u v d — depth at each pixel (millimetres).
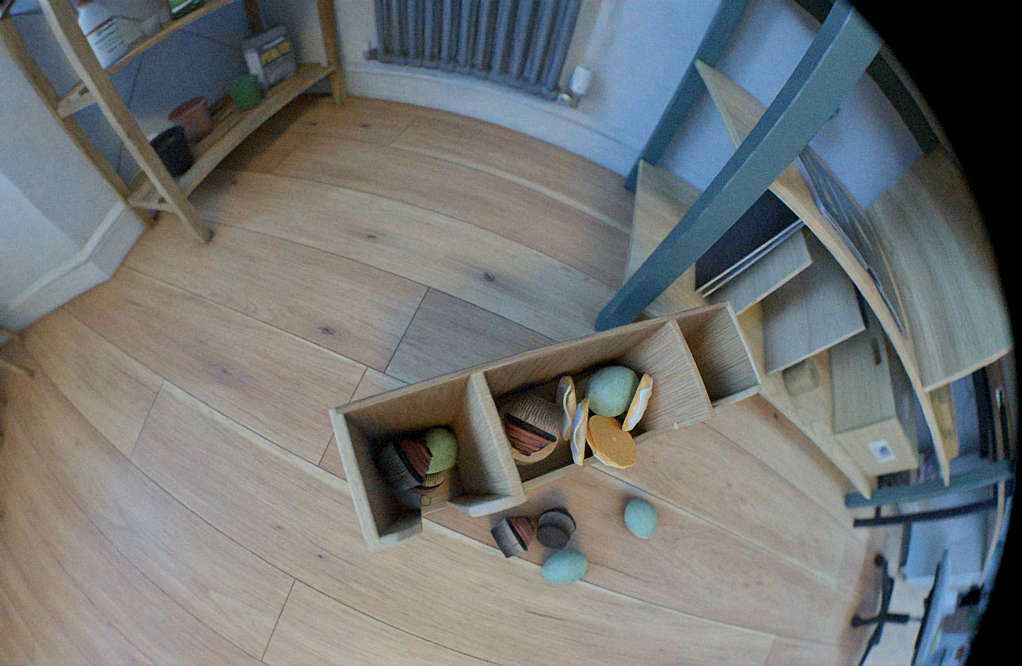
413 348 641
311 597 543
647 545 566
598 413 390
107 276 676
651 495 587
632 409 358
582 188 753
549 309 665
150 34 248
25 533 522
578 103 591
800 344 418
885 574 416
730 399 339
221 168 769
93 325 656
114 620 501
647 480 593
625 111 591
